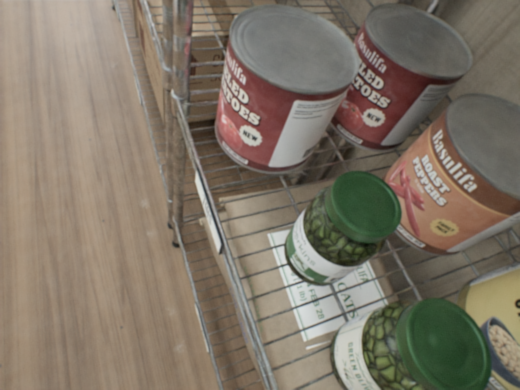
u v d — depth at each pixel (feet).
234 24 1.233
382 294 2.091
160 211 3.458
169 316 2.962
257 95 1.171
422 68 1.342
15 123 3.632
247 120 1.288
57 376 2.575
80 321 2.797
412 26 1.504
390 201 1.014
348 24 2.538
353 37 2.427
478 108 1.280
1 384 2.484
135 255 3.174
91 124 3.830
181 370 2.768
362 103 1.543
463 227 1.263
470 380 0.785
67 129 3.729
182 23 1.313
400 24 1.490
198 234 3.416
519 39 1.531
